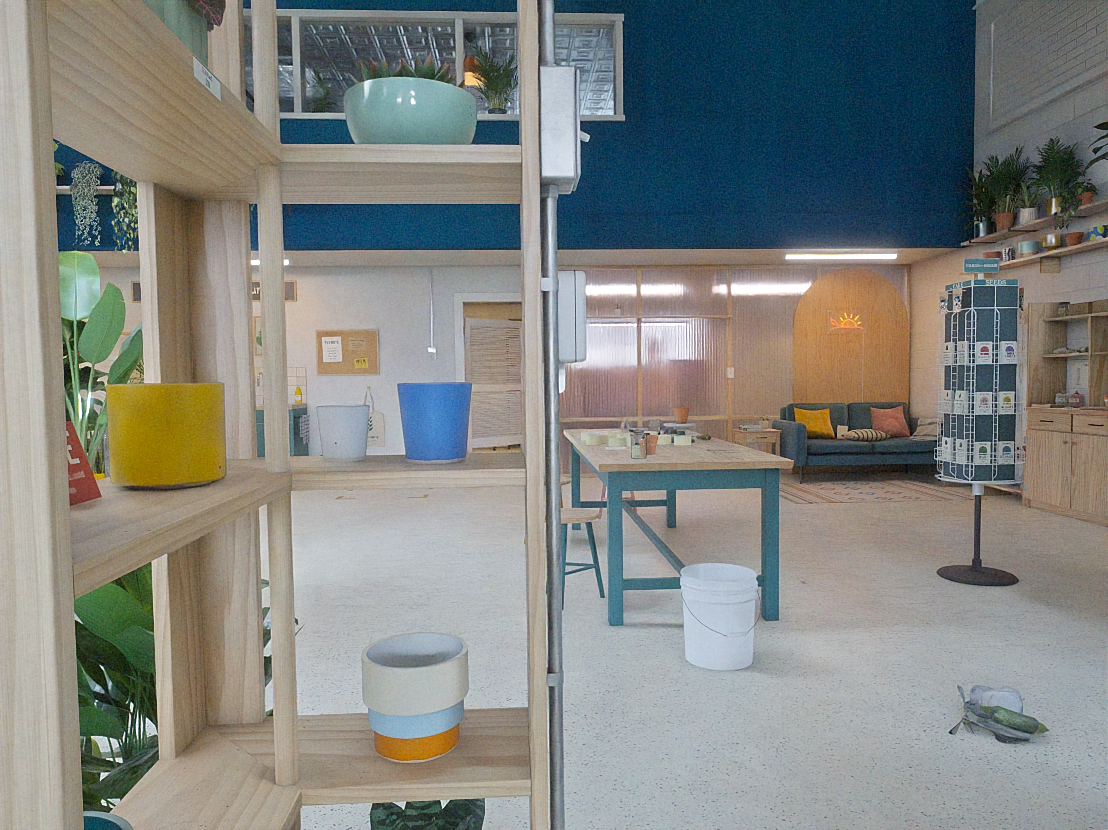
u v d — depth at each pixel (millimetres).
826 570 4433
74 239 7135
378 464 873
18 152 373
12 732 387
